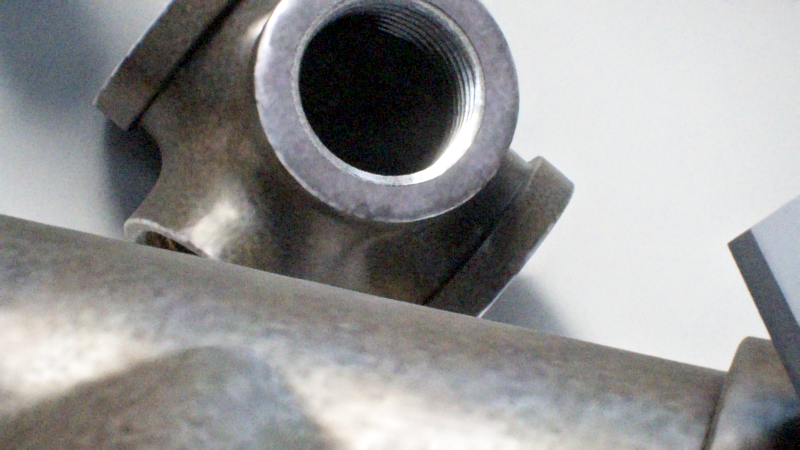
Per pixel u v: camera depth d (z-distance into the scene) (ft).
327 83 1.450
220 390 0.472
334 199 1.261
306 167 1.260
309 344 0.486
